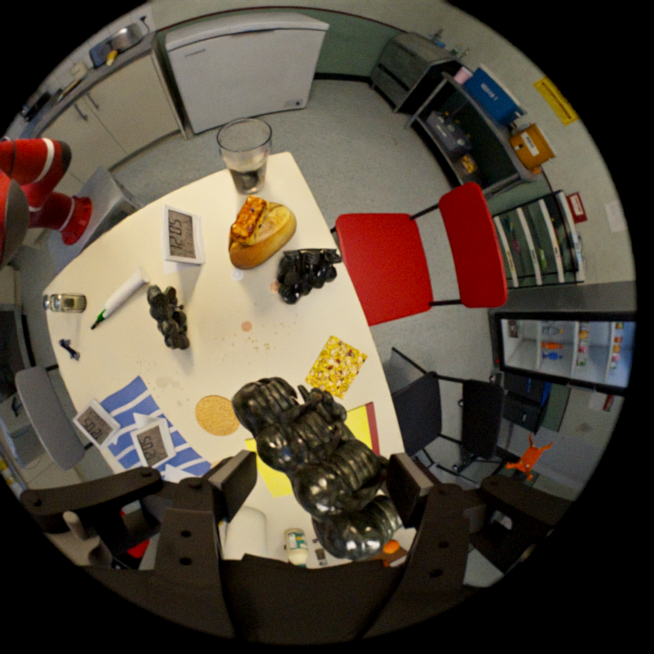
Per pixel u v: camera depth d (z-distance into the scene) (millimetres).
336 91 1231
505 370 1207
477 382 541
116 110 464
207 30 254
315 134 1188
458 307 1321
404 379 1242
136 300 360
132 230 357
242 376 389
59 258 440
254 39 413
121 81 299
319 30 399
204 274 382
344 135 1219
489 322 1390
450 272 1313
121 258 354
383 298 742
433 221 1302
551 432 792
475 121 875
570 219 384
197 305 379
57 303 239
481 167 1160
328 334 413
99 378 337
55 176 185
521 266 1135
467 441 588
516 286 1116
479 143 1009
